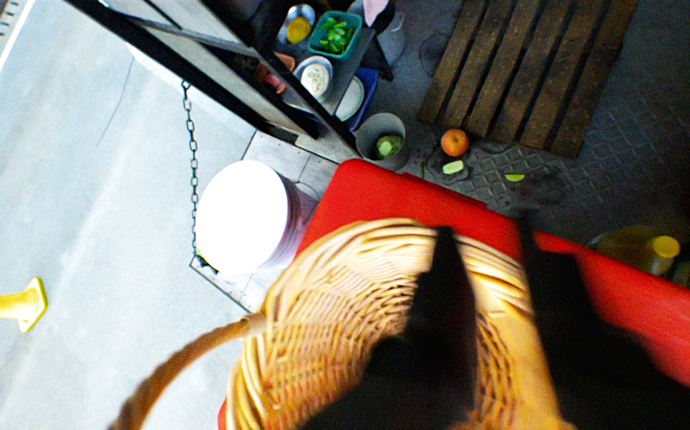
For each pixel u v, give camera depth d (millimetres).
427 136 1046
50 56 2993
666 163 794
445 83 1027
